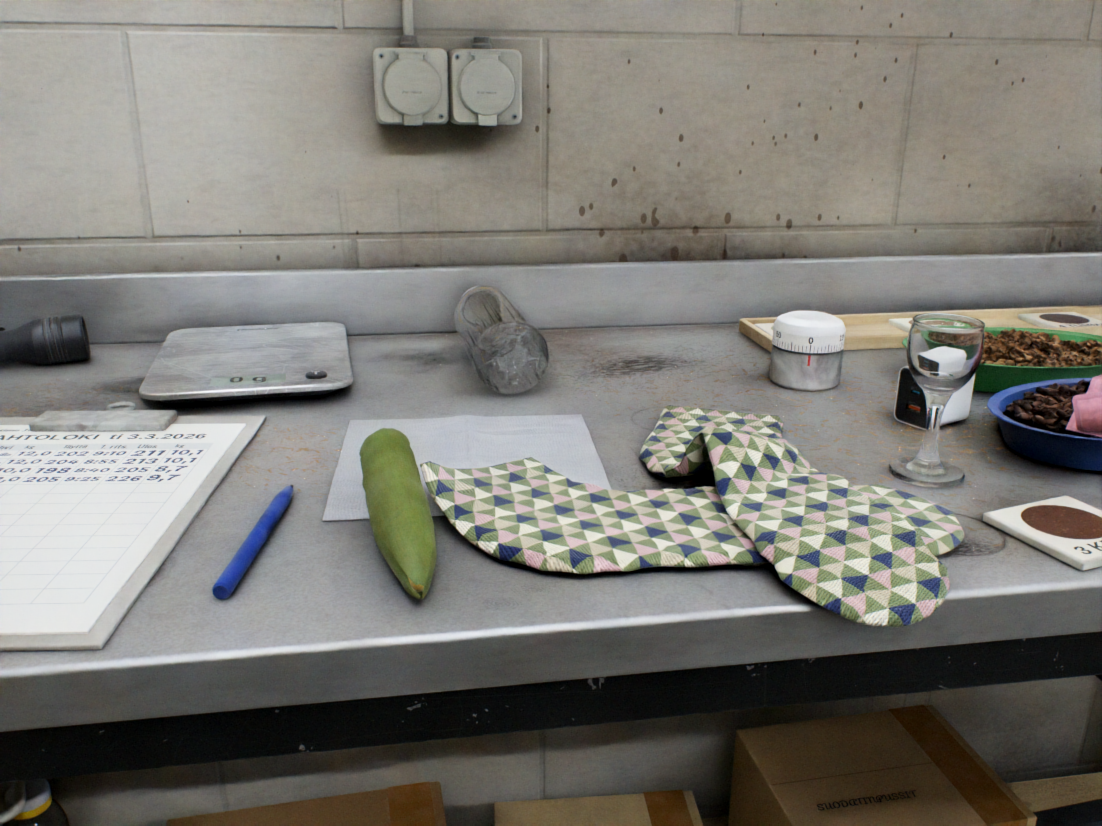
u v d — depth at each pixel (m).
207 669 0.459
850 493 0.599
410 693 0.483
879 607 0.496
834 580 0.510
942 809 1.036
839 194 1.080
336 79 0.955
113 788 1.179
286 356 0.876
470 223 1.023
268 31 0.930
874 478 0.666
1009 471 0.680
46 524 0.577
